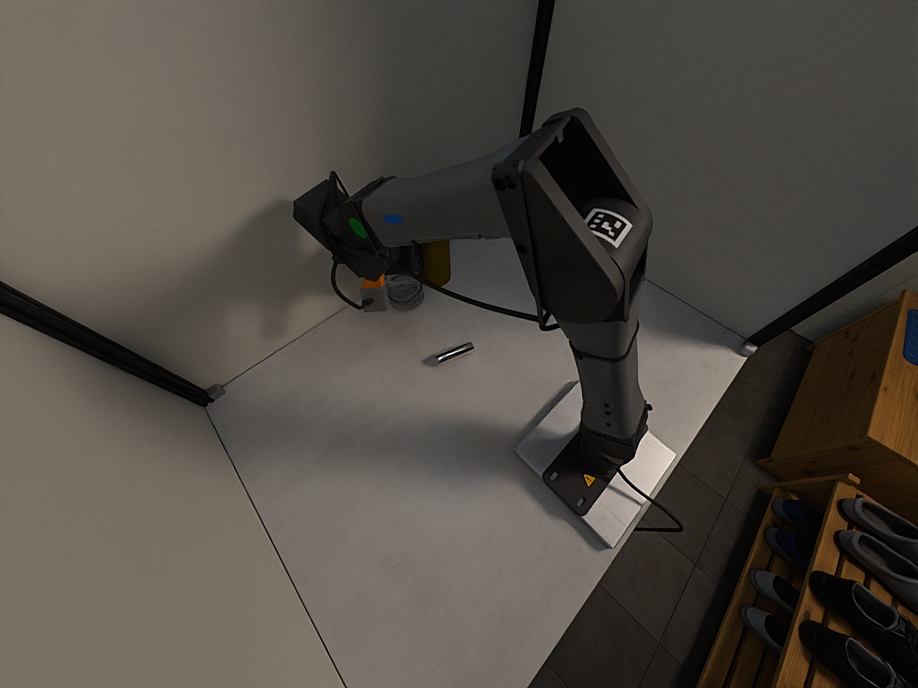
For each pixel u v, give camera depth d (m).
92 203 0.316
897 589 0.827
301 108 0.389
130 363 0.424
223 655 0.265
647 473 0.474
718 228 0.541
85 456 0.281
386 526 0.456
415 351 0.610
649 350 0.606
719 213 0.527
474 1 0.451
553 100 0.621
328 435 0.526
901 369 1.059
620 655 1.025
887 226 0.399
